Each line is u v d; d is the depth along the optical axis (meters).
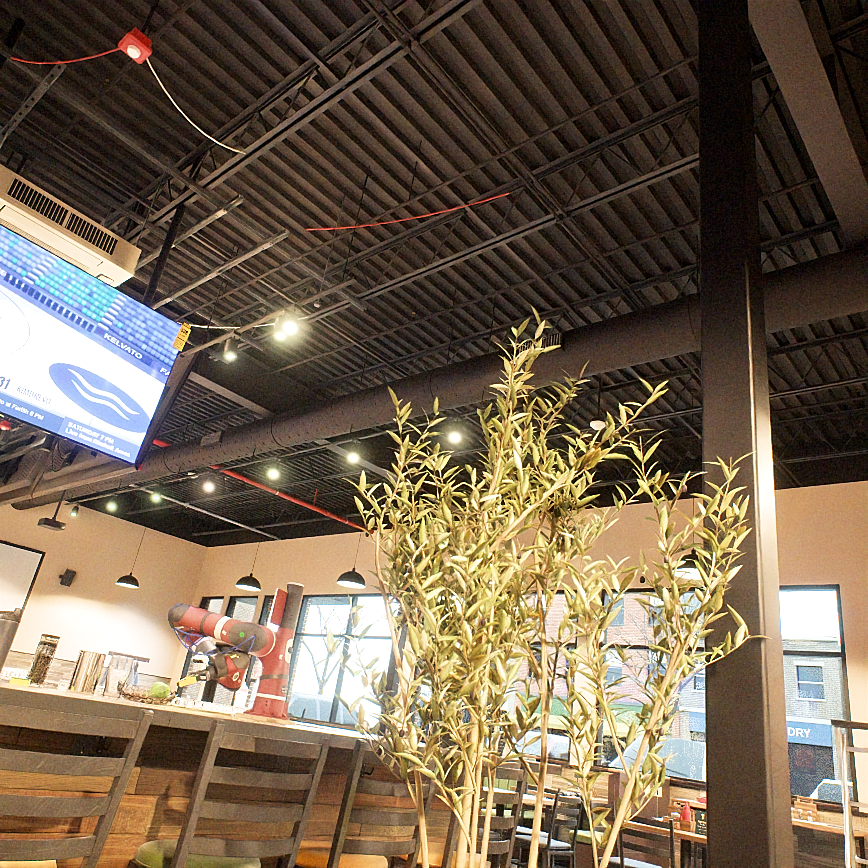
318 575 13.021
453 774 1.392
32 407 3.878
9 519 13.005
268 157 5.267
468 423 9.040
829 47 3.759
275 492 11.033
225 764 2.712
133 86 4.781
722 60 2.187
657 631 1.501
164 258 4.905
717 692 1.469
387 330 6.761
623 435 8.798
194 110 4.898
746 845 1.329
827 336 6.238
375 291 5.787
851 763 6.742
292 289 6.736
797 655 7.417
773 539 1.610
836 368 6.731
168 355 4.473
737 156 1.998
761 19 3.162
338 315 7.105
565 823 5.754
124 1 4.236
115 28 4.381
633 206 5.135
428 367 7.828
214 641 14.344
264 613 13.760
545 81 4.309
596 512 9.667
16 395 3.823
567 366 5.501
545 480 1.604
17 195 4.397
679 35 3.941
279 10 4.150
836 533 7.601
